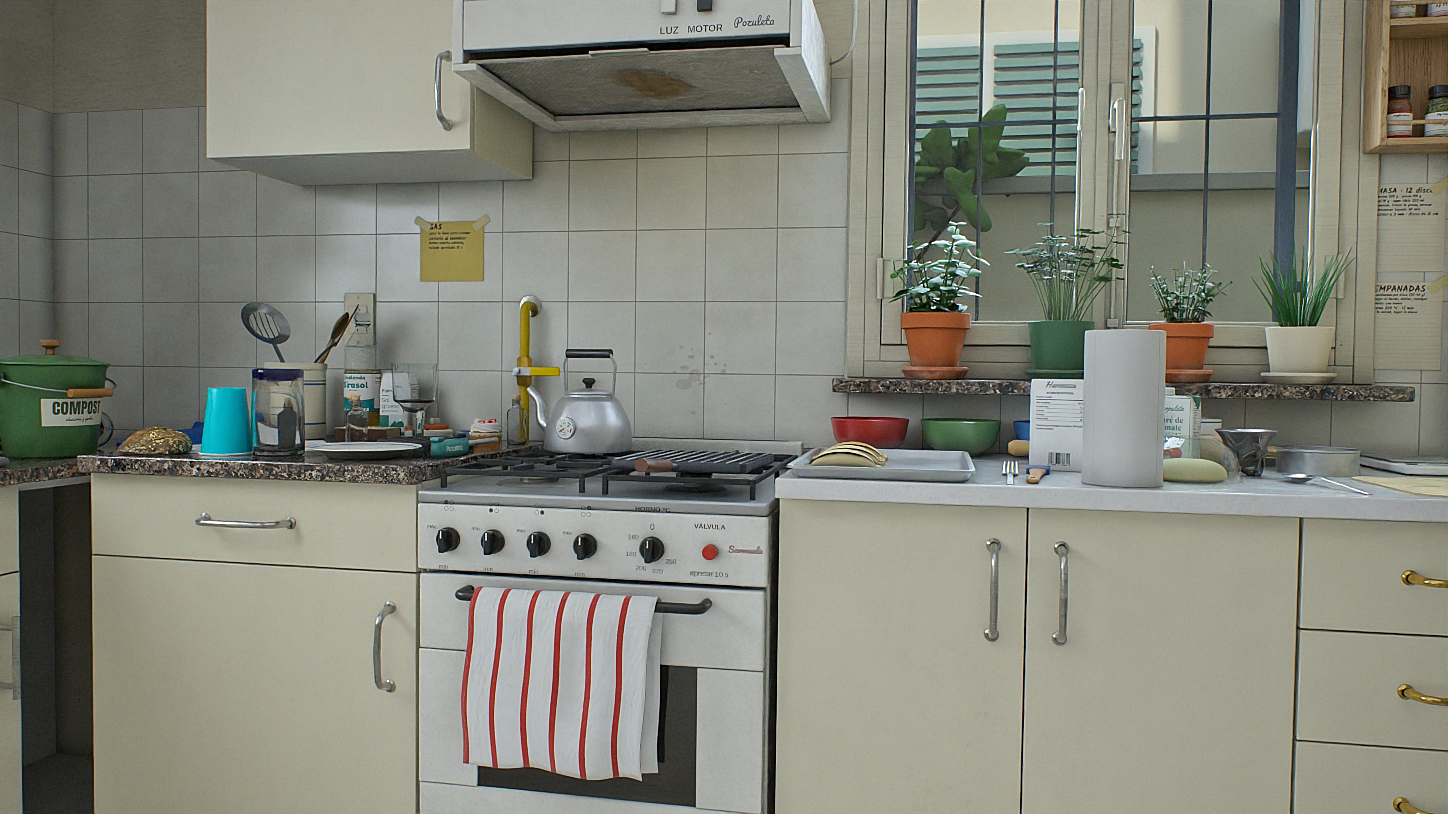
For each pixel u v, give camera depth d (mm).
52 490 2466
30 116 2399
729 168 2143
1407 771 1386
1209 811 1436
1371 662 1391
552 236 2223
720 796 1551
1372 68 1861
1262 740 1420
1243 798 1427
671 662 1560
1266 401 1953
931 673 1507
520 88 1919
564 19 1724
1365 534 1388
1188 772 1441
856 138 2080
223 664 1737
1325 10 1898
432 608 1635
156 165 2409
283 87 1995
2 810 1706
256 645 1724
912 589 1509
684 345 2172
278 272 2354
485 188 2250
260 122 2007
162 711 1763
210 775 1748
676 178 2166
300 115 1990
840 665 1532
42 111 2431
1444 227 1884
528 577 1613
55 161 2463
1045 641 1474
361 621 1684
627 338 2196
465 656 1626
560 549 1590
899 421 1928
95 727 1791
